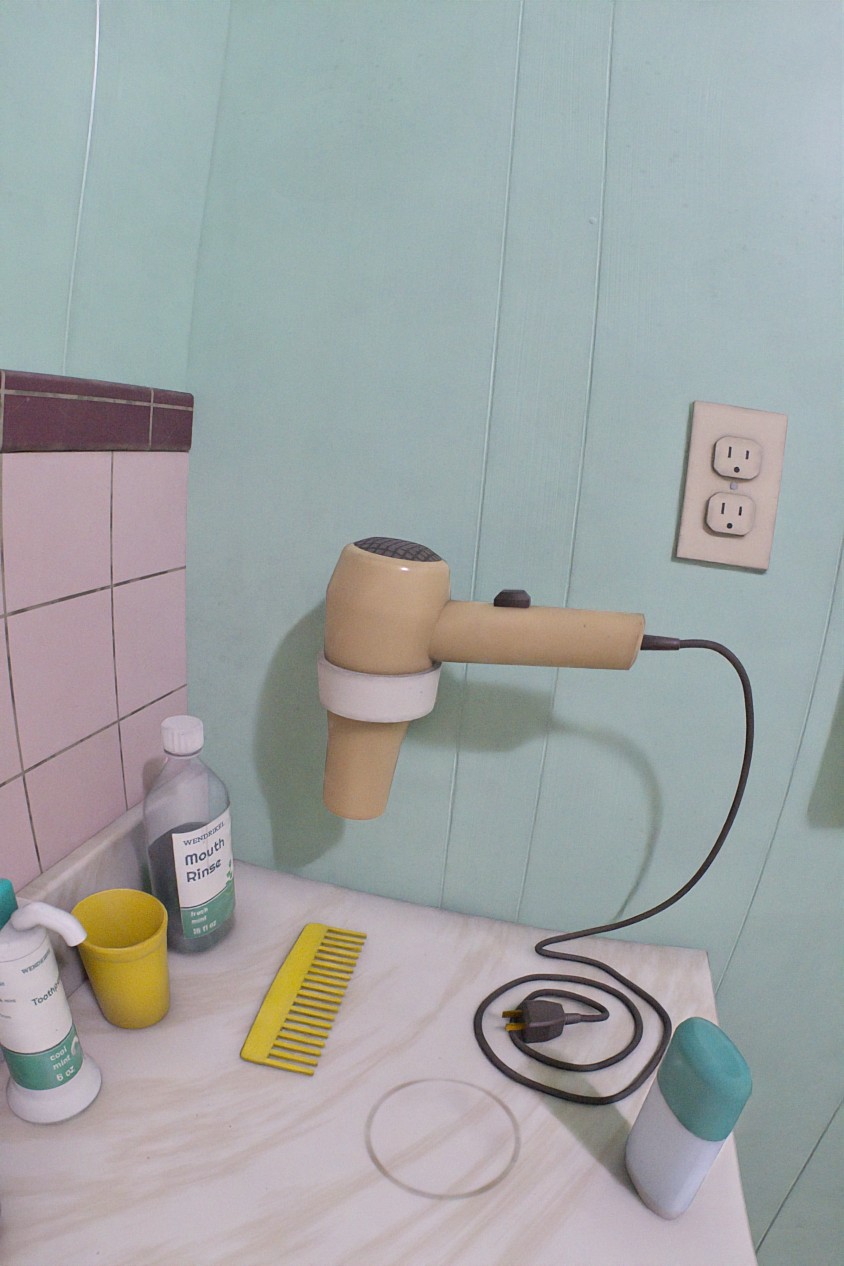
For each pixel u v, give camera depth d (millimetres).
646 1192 290
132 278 428
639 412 452
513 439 477
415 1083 382
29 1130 297
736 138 383
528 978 487
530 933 550
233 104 457
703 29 367
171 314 484
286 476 524
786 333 412
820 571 445
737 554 453
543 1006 435
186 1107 337
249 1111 344
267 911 548
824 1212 578
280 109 451
